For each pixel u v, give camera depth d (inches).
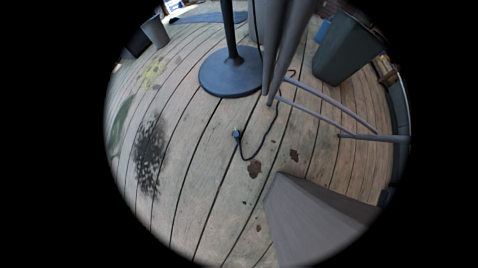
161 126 13.35
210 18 26.88
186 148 12.81
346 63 11.65
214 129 13.99
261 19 14.14
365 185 12.19
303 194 5.14
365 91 20.15
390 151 14.95
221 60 16.24
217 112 14.77
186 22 27.03
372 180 12.46
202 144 13.22
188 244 7.23
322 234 2.12
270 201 9.27
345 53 10.19
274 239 4.38
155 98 14.80
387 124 17.79
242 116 14.84
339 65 12.82
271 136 14.28
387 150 14.99
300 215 4.15
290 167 13.15
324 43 13.34
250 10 13.29
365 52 7.80
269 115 15.17
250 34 19.80
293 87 17.10
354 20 5.06
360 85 20.52
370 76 24.30
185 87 15.84
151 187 9.86
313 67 18.19
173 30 25.12
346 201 3.81
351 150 14.39
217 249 7.81
